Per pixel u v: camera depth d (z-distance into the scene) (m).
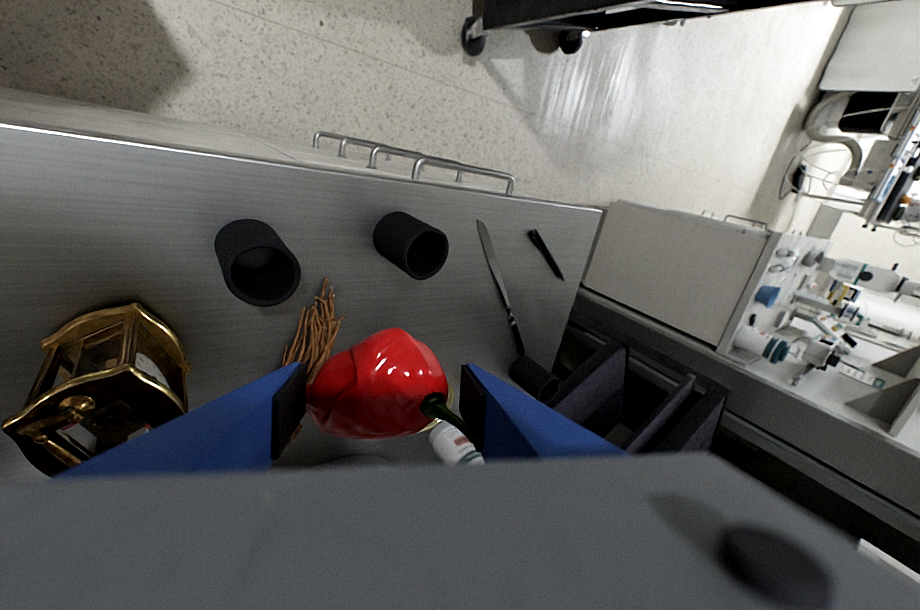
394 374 0.123
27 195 0.276
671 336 1.793
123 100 0.913
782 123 3.408
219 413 0.084
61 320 0.314
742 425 1.548
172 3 0.900
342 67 1.163
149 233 0.326
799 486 3.251
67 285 0.308
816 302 2.061
